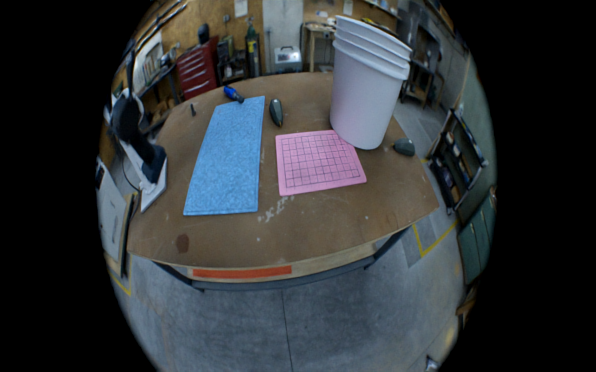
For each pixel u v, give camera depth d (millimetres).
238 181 497
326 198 476
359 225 431
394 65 336
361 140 552
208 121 684
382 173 528
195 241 391
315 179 505
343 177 511
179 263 347
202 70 1763
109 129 1101
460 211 1228
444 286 847
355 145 576
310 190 485
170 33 1320
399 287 984
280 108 633
